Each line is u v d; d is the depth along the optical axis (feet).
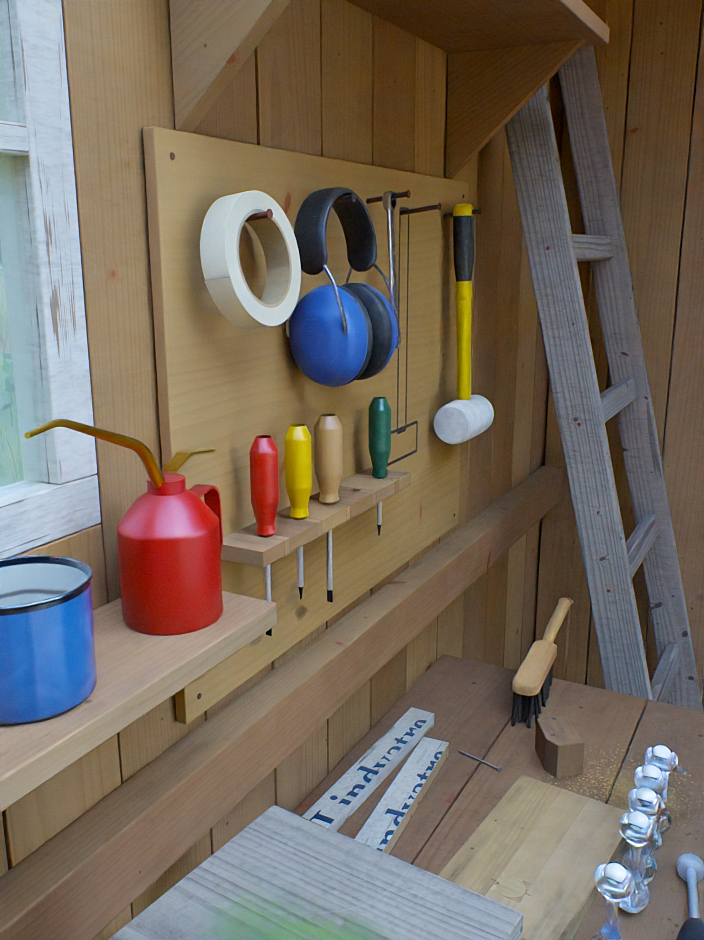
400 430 3.740
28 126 1.924
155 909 1.671
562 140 5.477
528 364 5.460
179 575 2.072
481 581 5.126
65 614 1.706
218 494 2.363
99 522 2.261
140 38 2.191
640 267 5.478
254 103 2.642
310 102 2.910
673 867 3.020
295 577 3.089
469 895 1.705
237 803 2.725
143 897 2.606
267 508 2.626
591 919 2.787
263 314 2.421
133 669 1.938
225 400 2.599
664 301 5.456
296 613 3.125
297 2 2.776
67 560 1.888
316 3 2.873
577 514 4.374
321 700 3.149
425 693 4.207
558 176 4.070
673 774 3.553
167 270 2.304
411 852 3.100
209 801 2.582
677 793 3.429
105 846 2.192
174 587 2.075
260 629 2.249
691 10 5.042
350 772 3.468
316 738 3.480
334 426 2.920
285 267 2.551
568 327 4.191
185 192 2.332
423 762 3.534
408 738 3.707
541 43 3.638
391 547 3.800
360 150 3.248
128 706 1.822
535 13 3.180
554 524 6.055
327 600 3.116
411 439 3.858
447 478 4.306
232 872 1.769
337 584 3.384
